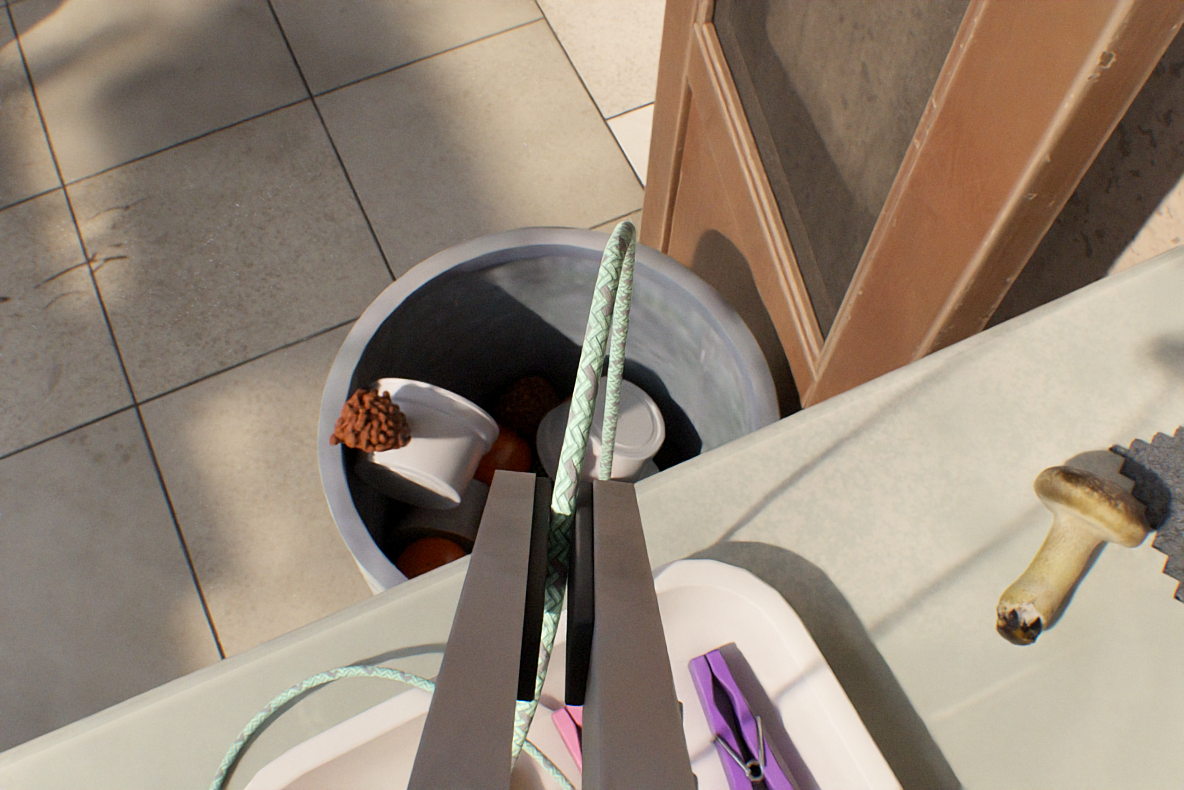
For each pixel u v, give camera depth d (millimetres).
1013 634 357
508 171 1391
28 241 1336
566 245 847
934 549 382
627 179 1392
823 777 345
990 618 374
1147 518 386
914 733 359
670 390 985
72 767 347
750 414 840
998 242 504
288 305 1312
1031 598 359
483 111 1424
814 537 383
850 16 631
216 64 1442
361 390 767
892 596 376
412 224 1358
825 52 678
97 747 349
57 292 1311
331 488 768
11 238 1337
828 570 379
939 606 375
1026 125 452
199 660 1154
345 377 799
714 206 984
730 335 821
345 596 1185
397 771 344
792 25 723
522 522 138
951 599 376
